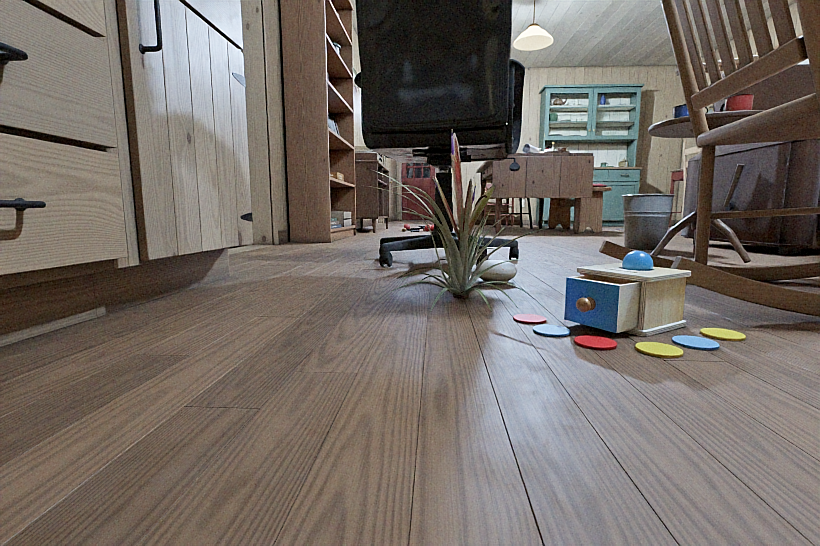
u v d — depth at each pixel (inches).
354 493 11.82
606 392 18.46
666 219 88.34
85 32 26.78
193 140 37.42
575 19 186.73
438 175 65.85
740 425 15.61
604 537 10.21
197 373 20.61
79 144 26.40
